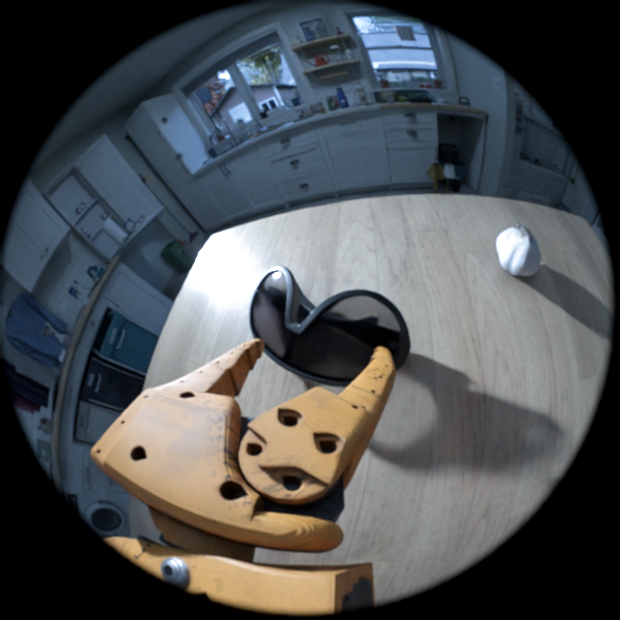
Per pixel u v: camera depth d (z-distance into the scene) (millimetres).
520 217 136
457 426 89
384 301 115
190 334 221
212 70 905
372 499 83
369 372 72
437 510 60
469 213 169
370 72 937
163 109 1041
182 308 258
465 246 152
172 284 2185
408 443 97
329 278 190
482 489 54
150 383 205
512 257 101
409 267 164
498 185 942
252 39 604
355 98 1002
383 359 82
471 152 1106
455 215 175
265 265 235
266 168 1659
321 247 217
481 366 101
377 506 78
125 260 1544
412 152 1241
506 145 609
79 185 796
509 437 64
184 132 1431
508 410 75
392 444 100
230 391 76
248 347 96
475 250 145
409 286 155
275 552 68
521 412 68
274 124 1423
